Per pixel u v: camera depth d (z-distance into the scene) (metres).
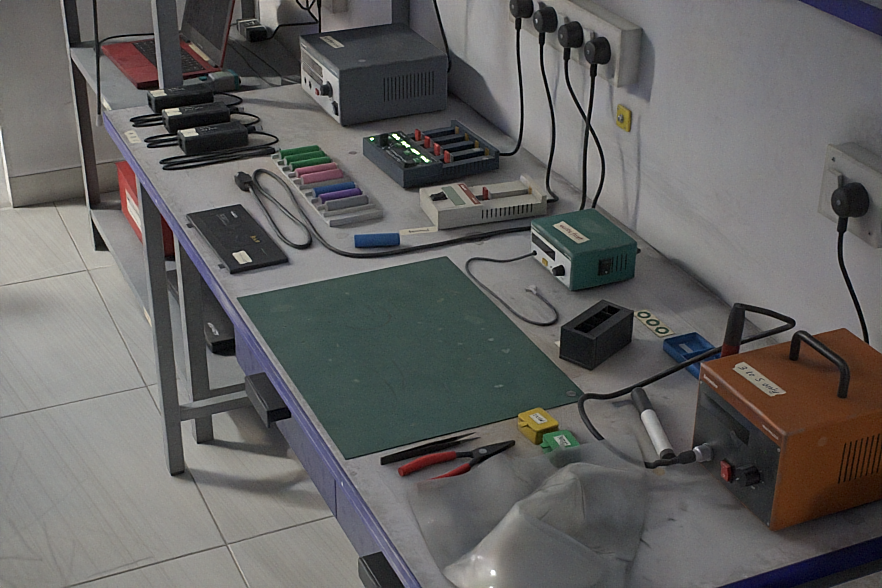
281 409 1.843
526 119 2.310
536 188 2.102
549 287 1.904
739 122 1.766
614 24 1.938
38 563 2.570
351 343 1.766
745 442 1.443
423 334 1.787
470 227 2.066
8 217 3.849
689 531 1.442
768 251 1.763
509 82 2.341
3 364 3.177
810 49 1.613
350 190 2.126
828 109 1.604
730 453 1.474
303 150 2.268
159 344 2.658
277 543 2.624
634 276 1.934
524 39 2.261
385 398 1.655
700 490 1.504
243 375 2.913
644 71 1.948
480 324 1.811
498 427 1.606
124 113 2.456
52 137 3.862
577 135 2.160
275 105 2.497
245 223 2.055
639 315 1.835
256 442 2.911
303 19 3.266
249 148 2.313
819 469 1.420
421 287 1.898
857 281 1.616
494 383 1.686
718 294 1.886
